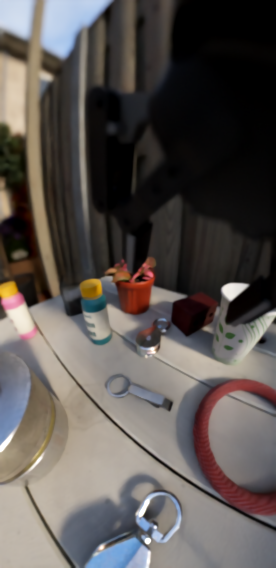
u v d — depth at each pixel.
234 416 0.115
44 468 0.063
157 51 0.189
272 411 0.110
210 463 0.073
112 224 0.618
